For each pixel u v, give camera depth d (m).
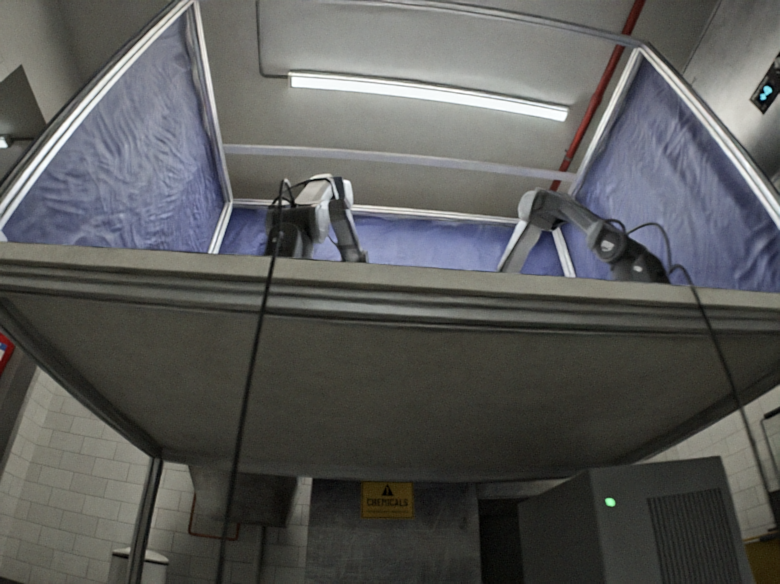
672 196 1.194
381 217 1.947
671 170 1.188
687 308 0.567
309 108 2.304
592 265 1.664
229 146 1.668
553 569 0.665
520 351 0.665
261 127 2.396
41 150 0.643
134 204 1.081
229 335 0.637
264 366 0.716
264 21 1.904
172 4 1.080
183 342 0.660
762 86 1.101
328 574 1.372
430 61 2.081
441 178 2.691
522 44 1.982
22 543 1.598
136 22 1.852
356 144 2.498
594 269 1.645
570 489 0.660
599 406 0.868
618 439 1.079
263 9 1.856
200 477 1.672
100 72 0.816
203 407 0.889
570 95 2.191
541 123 2.345
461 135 2.435
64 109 0.736
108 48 1.945
